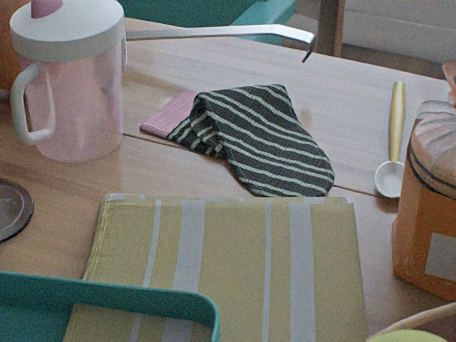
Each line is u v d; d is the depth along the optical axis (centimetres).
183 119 60.9
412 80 66.1
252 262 46.9
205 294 44.8
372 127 60.6
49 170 56.4
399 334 31.5
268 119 59.9
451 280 45.3
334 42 113.4
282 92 61.4
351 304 43.9
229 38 71.9
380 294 46.7
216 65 68.0
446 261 44.8
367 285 47.3
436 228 43.9
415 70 222.4
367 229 51.3
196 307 42.4
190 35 65.7
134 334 41.9
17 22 53.2
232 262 46.9
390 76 66.6
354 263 46.6
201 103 59.7
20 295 44.0
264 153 57.3
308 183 54.6
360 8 228.2
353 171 56.2
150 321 42.8
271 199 52.2
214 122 58.6
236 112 59.5
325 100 63.6
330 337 41.8
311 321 42.9
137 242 48.1
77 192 54.4
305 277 45.8
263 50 70.1
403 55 229.2
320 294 44.7
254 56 69.2
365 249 49.8
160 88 65.1
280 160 56.7
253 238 48.5
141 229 49.1
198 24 109.4
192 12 109.1
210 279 45.8
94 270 45.9
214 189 54.7
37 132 54.8
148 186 54.9
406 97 64.0
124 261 46.7
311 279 45.7
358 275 45.8
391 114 60.2
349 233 48.8
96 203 53.5
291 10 103.6
